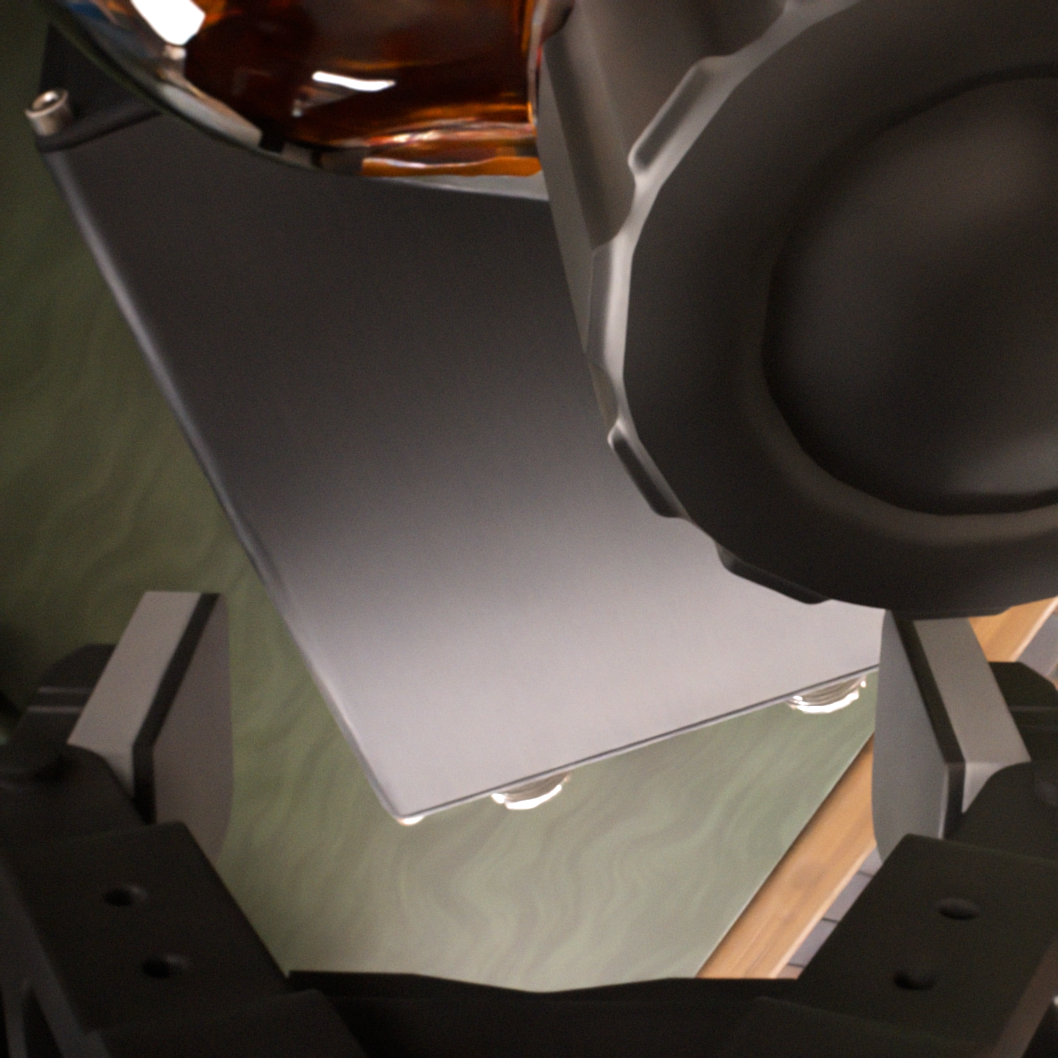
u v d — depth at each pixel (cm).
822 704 35.6
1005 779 16.4
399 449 29.5
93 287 31.7
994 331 8.1
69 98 25.9
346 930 41.2
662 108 7.6
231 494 29.4
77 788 15.4
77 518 34.2
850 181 7.8
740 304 8.0
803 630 32.9
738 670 33.1
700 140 7.6
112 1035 11.0
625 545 31.2
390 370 28.7
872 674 39.6
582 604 31.7
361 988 13.5
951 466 8.6
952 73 7.6
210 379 28.2
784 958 44.2
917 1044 11.4
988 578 9.1
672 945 43.1
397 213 27.2
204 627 18.8
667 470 8.5
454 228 27.5
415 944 41.8
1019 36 7.5
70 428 33.1
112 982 12.0
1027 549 9.0
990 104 7.7
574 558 31.2
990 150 7.8
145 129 25.8
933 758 17.4
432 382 28.9
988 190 7.8
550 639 32.0
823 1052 11.3
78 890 13.0
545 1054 12.7
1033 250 8.0
